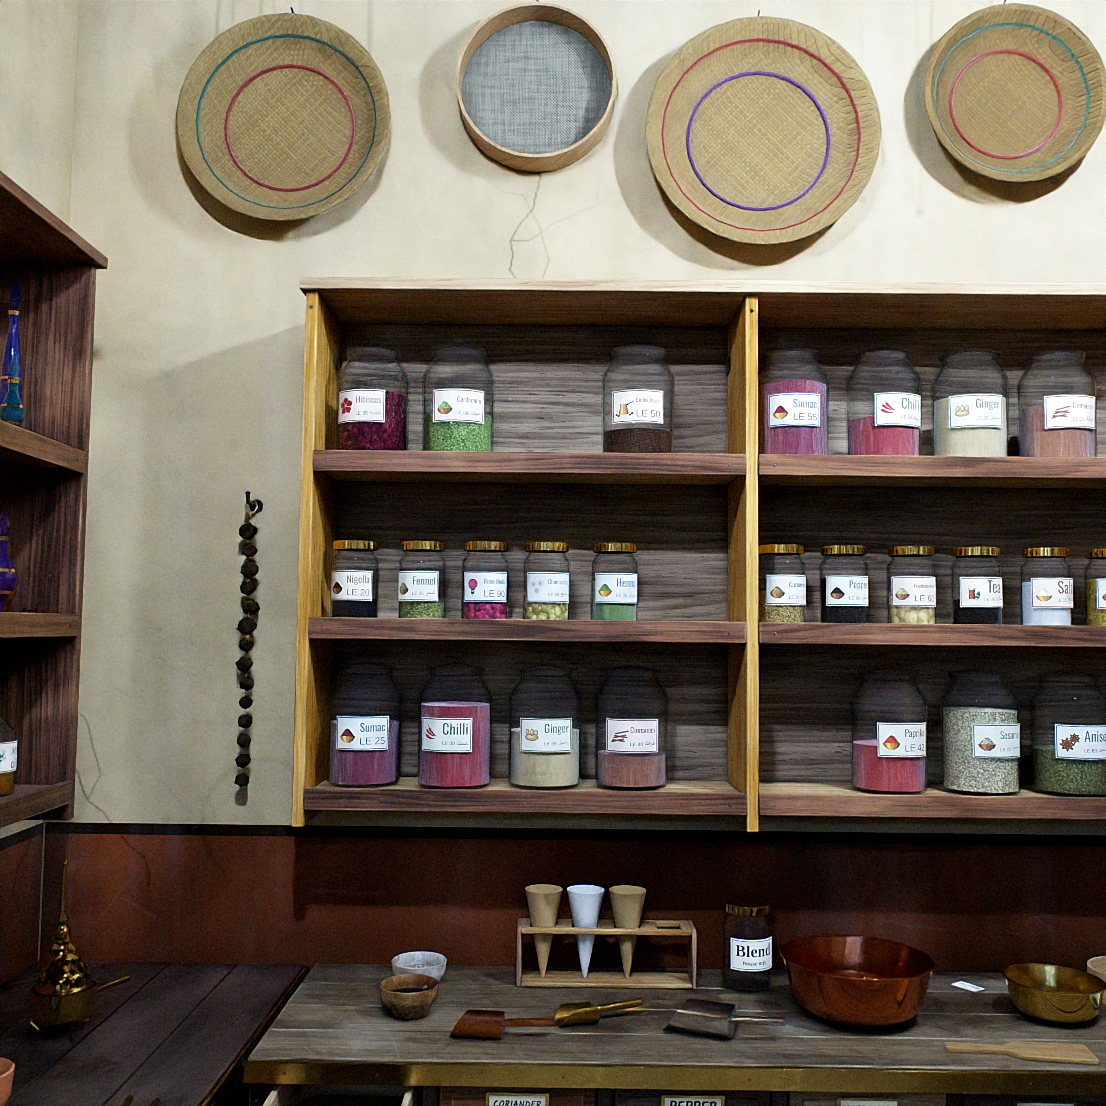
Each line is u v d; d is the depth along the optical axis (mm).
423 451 1929
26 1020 1768
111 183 2202
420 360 2157
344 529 2134
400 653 2116
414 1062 1626
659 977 1997
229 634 2135
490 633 1905
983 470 1919
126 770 2118
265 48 2181
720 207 2160
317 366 1959
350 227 2192
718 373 2151
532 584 1973
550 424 2146
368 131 2171
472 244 2187
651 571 2124
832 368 2150
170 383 2172
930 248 2180
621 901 1974
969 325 2130
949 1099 1635
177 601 2140
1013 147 2178
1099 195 2185
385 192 2196
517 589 2123
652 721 1951
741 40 2158
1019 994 1813
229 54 2164
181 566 2145
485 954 2088
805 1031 1758
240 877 2101
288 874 2101
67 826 2110
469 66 2197
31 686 1830
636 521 2131
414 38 2219
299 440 2162
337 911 2095
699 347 2155
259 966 2060
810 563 2123
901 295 1944
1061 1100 1626
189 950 2092
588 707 2106
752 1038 1725
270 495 2154
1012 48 2182
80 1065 1592
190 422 2166
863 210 2187
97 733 2123
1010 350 2150
